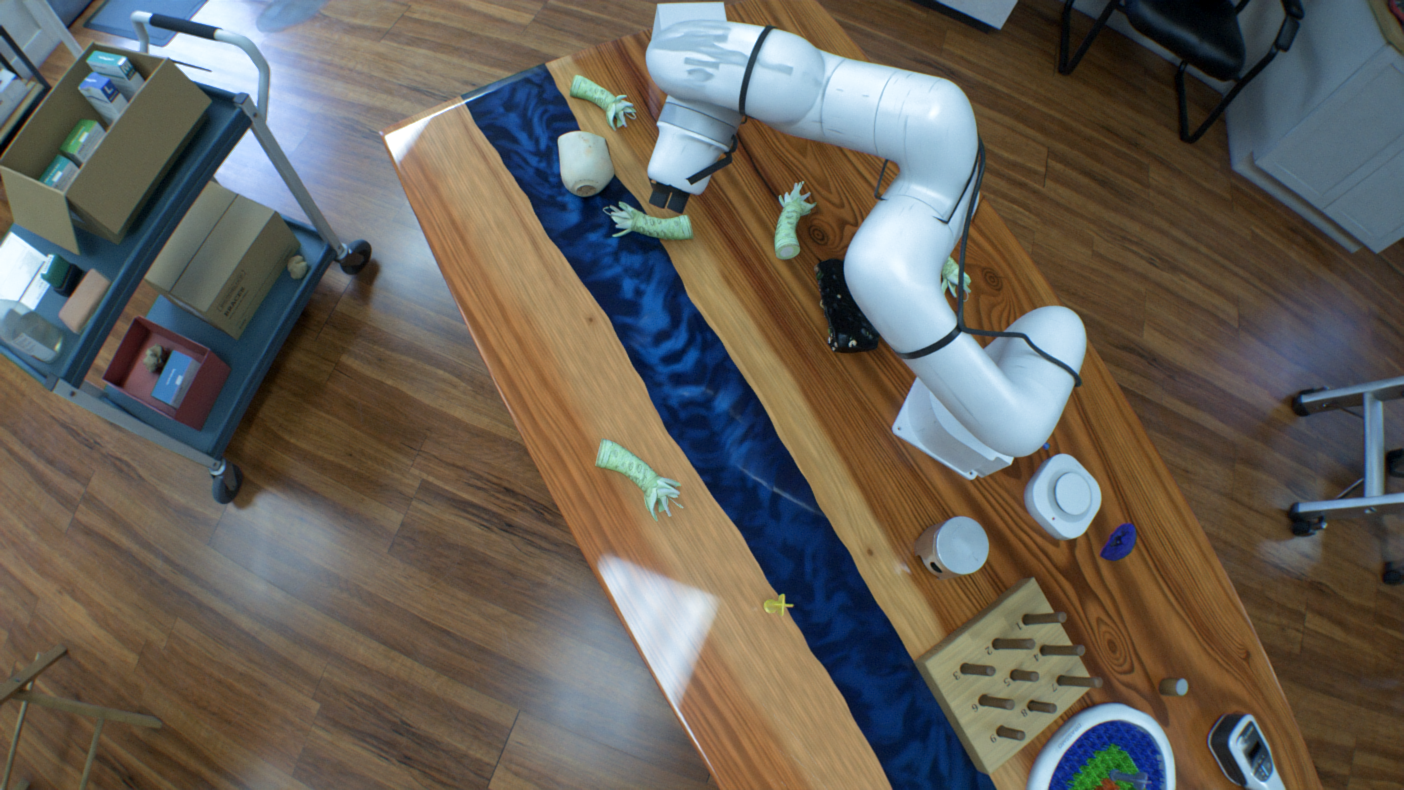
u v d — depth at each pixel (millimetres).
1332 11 1657
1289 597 1636
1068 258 1930
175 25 992
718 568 794
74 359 865
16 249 931
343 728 1330
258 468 1497
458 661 1411
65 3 1841
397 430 1567
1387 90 1489
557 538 1524
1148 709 774
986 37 2233
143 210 981
